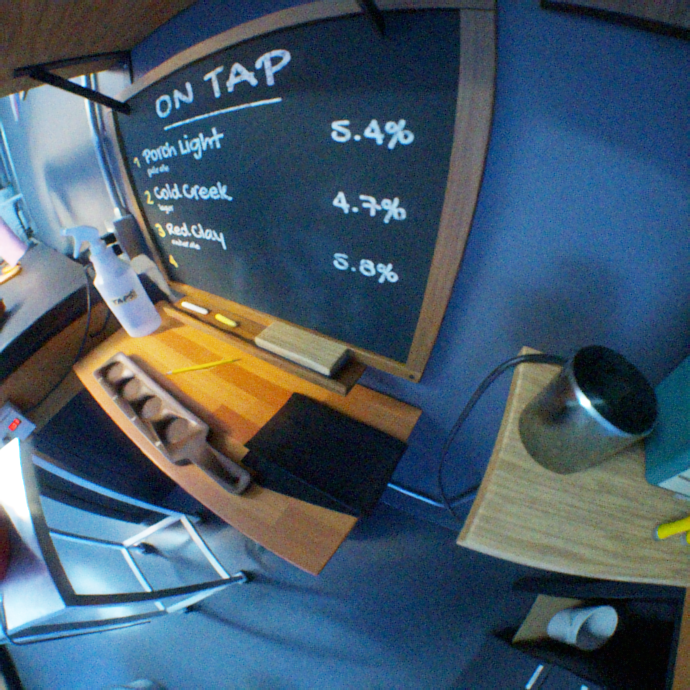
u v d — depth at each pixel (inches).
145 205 15.40
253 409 16.85
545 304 8.32
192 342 21.33
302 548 10.94
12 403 15.54
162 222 15.85
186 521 32.42
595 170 4.53
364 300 12.38
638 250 5.16
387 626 25.79
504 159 5.85
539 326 9.01
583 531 4.69
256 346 16.49
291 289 14.37
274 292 15.29
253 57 5.63
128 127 10.41
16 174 35.01
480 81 4.04
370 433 15.06
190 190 12.40
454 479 22.26
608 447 4.48
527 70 3.35
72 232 13.76
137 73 7.18
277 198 10.46
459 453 18.47
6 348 14.44
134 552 32.44
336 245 10.91
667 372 6.47
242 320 18.30
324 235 10.82
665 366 6.44
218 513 12.08
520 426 7.16
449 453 19.19
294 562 10.40
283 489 13.03
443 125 5.74
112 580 26.94
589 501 5.29
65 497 22.17
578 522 4.93
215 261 16.01
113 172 14.85
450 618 25.61
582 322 7.87
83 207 22.20
